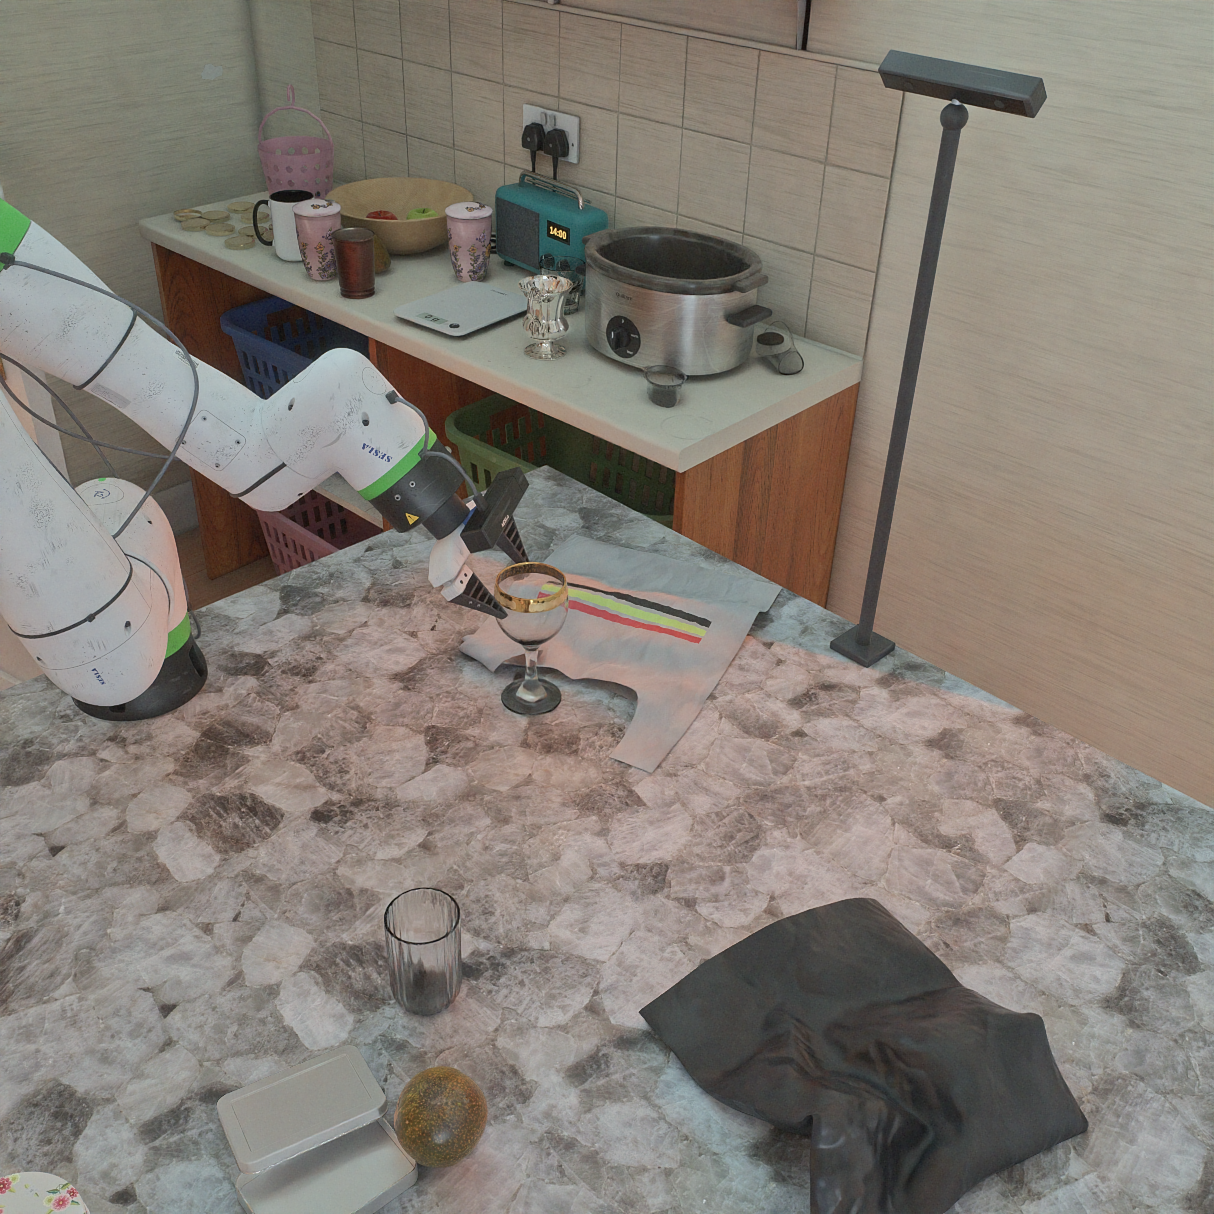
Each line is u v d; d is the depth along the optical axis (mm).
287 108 2747
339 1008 1146
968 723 1512
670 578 1748
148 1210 984
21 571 1160
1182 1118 1078
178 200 3050
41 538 1156
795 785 1412
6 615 1198
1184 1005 1177
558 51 2399
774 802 1388
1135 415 1927
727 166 2241
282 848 1309
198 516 3142
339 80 2859
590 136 2427
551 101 2459
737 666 1593
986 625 2264
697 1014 1127
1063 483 2053
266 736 1455
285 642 1607
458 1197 1000
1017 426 2068
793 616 1689
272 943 1205
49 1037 1111
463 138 2664
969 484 2172
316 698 1515
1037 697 2251
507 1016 1144
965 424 2132
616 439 1987
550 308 2122
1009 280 1978
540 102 2479
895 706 1535
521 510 1902
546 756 1440
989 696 1557
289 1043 1113
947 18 1882
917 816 1377
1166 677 2065
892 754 1461
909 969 1191
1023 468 2091
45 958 1182
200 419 1325
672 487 2569
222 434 1338
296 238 2508
